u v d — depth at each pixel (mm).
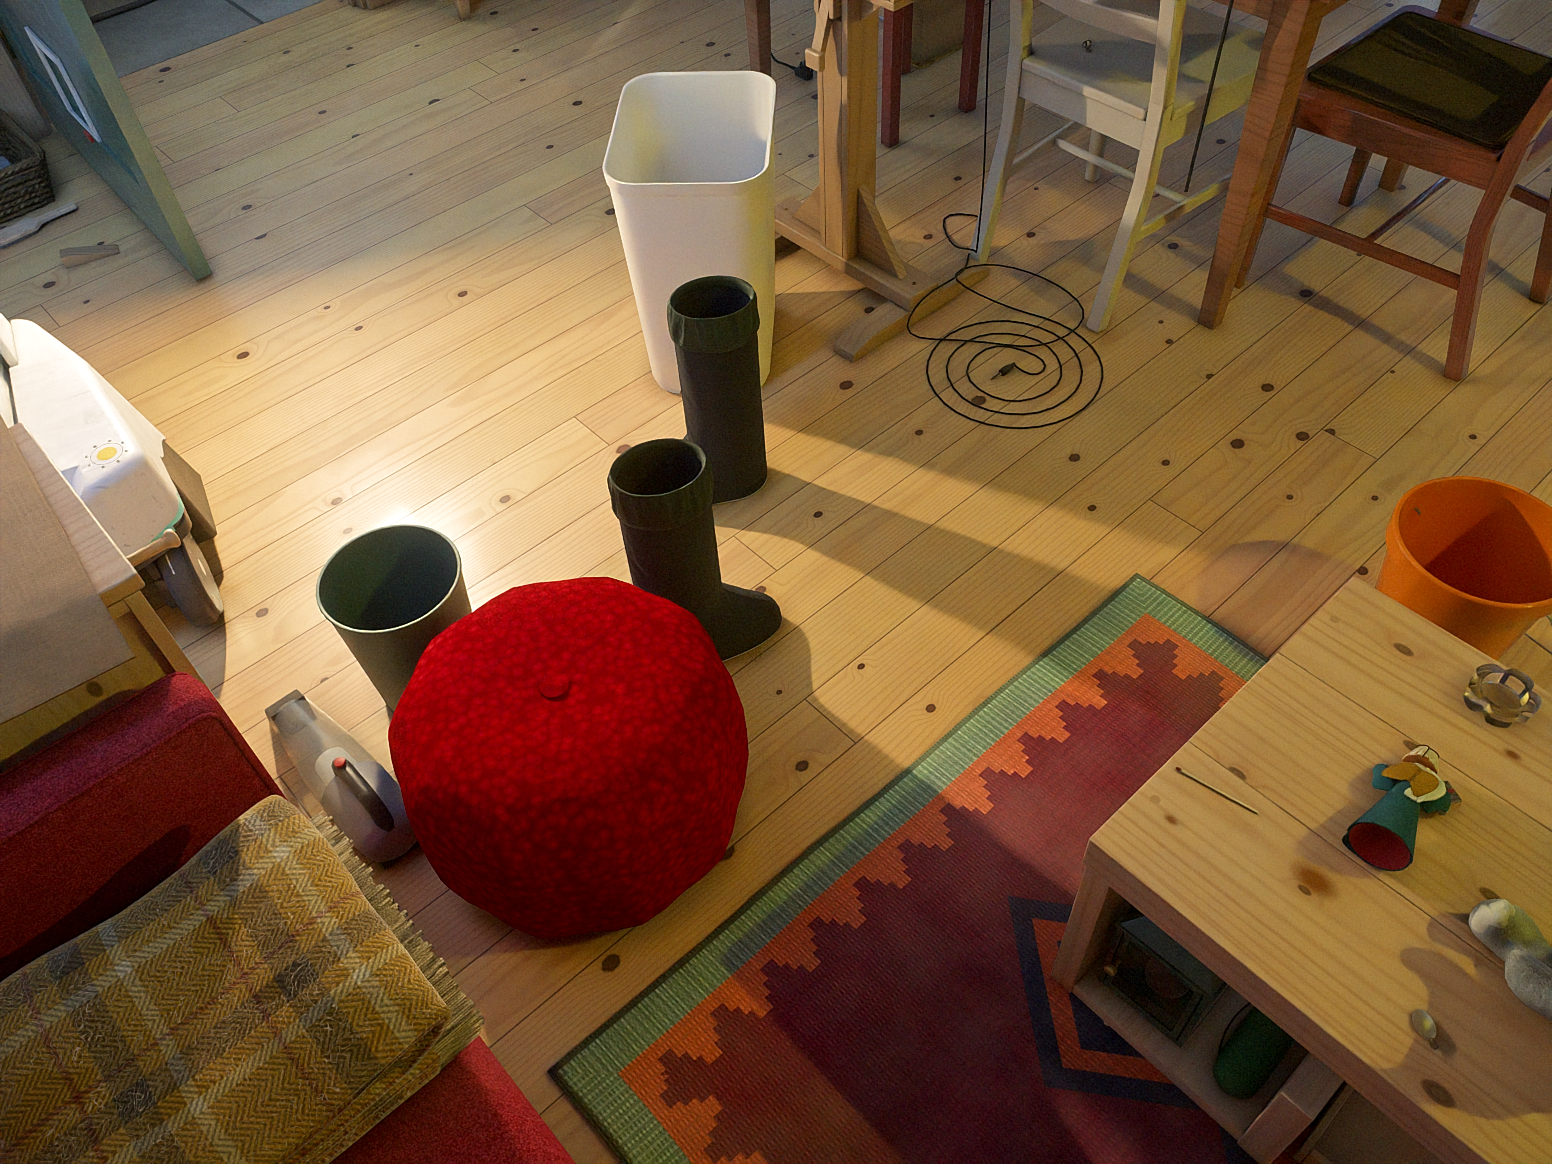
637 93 2304
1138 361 2468
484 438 2395
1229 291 2464
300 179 3039
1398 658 1485
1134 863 1324
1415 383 2393
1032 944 1677
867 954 1676
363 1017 1106
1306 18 2007
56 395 1941
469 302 2683
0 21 2979
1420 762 1356
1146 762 1856
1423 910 1277
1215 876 1310
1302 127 2302
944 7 3222
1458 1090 1159
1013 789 1834
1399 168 2772
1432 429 2308
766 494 2265
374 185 3007
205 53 3497
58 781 1209
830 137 2419
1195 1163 1489
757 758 1895
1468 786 1368
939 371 2472
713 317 2065
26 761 1232
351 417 2451
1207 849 1331
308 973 1129
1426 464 2249
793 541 2186
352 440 2406
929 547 2164
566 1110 1564
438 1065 1168
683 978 1665
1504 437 2286
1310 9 1998
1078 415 2371
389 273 2765
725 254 2169
